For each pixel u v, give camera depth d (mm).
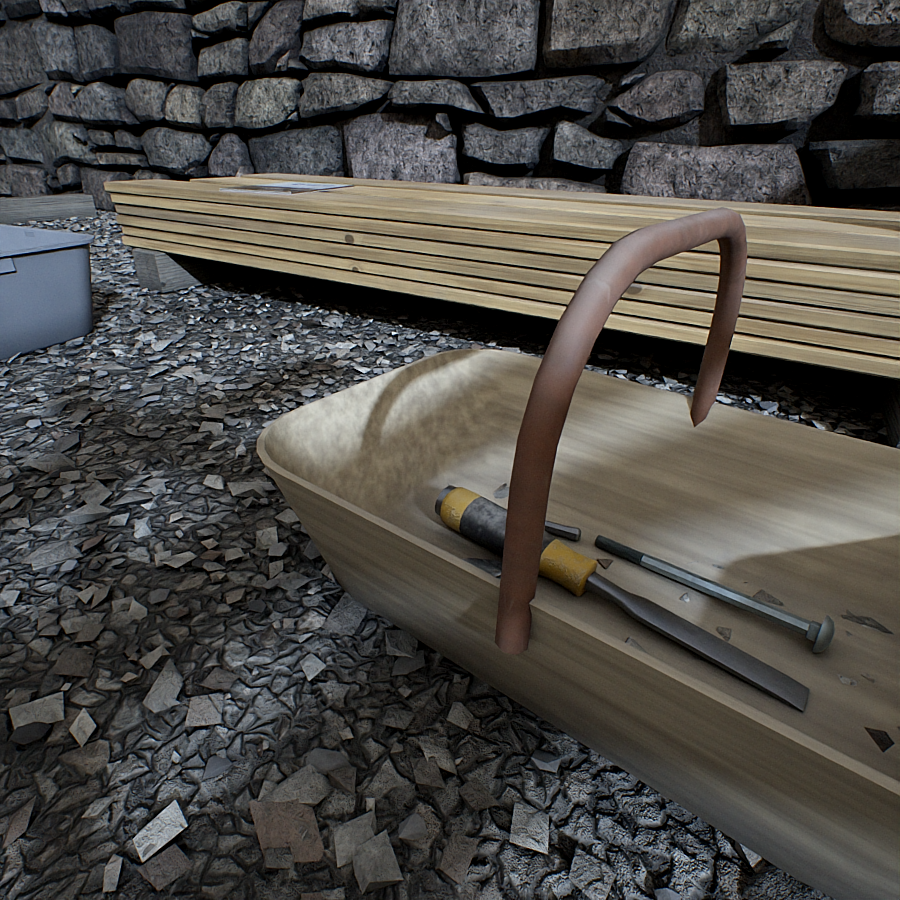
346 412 431
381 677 337
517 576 230
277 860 246
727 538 428
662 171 1200
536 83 1264
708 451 427
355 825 259
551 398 200
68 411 646
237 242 988
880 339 565
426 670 342
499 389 522
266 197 915
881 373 572
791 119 1057
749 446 411
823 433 384
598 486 482
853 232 660
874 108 995
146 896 236
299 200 883
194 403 658
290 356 823
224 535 454
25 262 757
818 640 341
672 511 449
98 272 1268
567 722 290
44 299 797
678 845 260
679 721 222
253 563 426
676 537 447
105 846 253
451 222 765
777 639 361
